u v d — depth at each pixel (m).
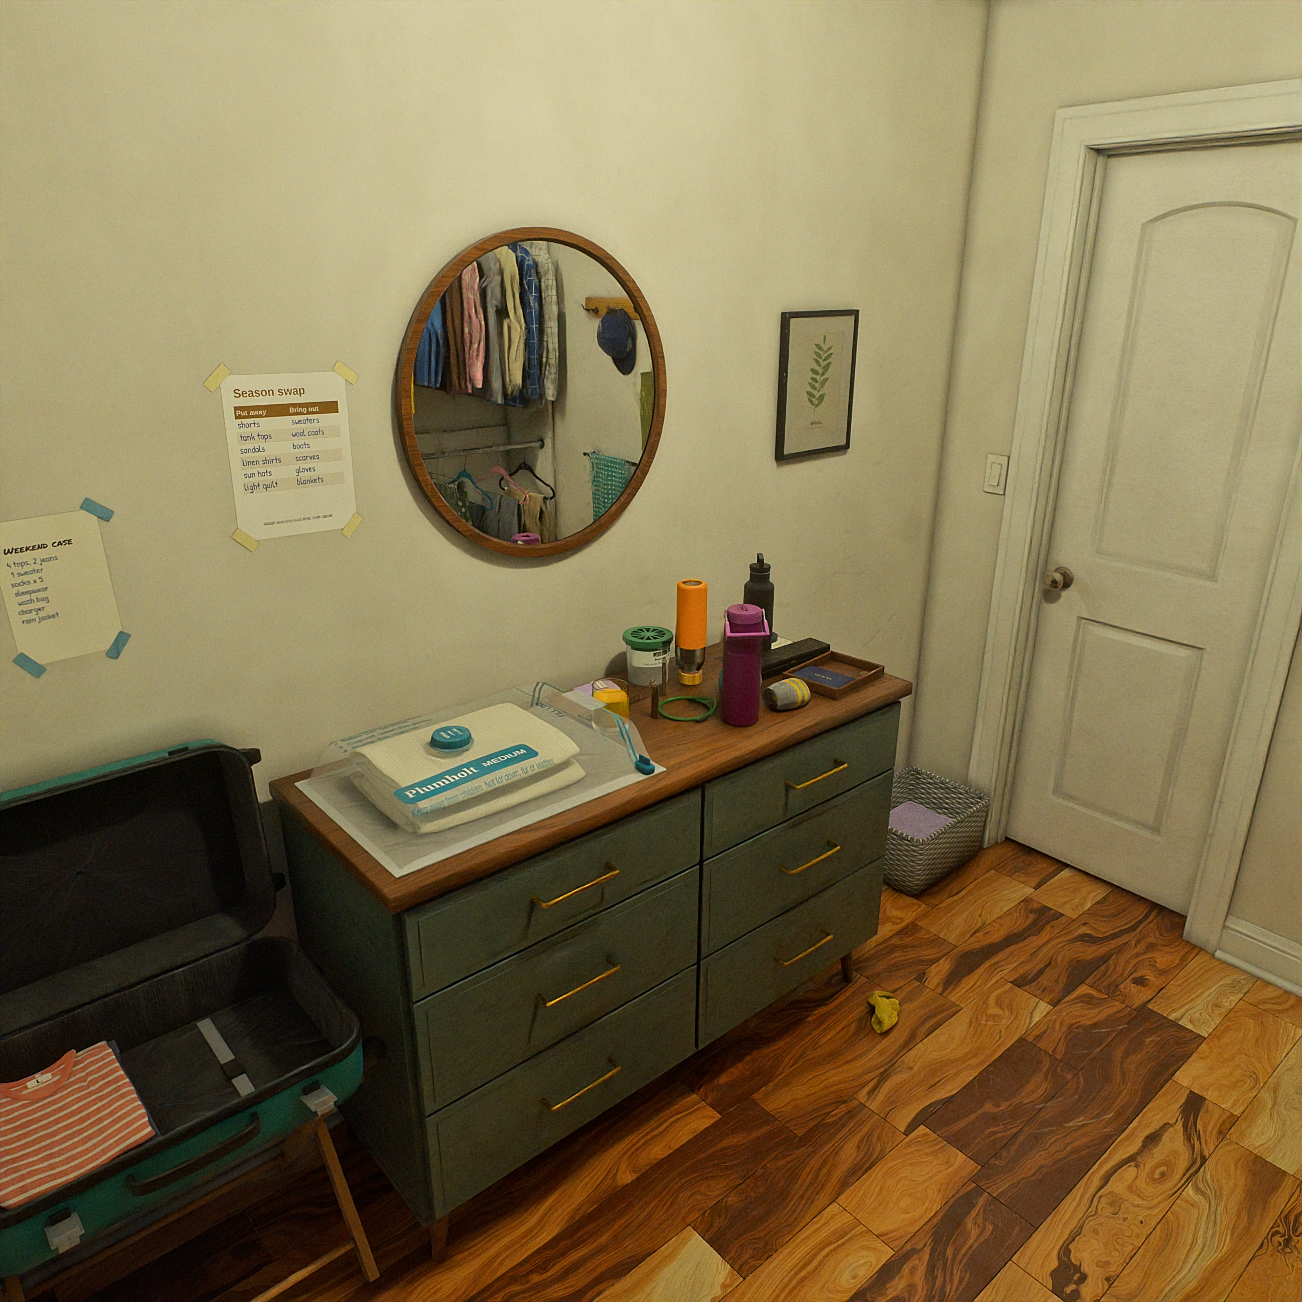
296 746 1.888
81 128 1.407
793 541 2.684
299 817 1.733
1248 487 2.488
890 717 2.288
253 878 1.821
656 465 2.289
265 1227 1.927
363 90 1.643
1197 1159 2.087
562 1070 1.868
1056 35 2.507
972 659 3.119
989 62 2.651
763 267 2.340
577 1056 1.886
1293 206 2.282
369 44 1.630
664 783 1.831
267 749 1.851
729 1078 2.295
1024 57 2.579
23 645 1.537
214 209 1.547
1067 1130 2.157
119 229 1.471
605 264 2.023
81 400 1.499
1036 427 2.773
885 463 2.859
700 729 2.051
